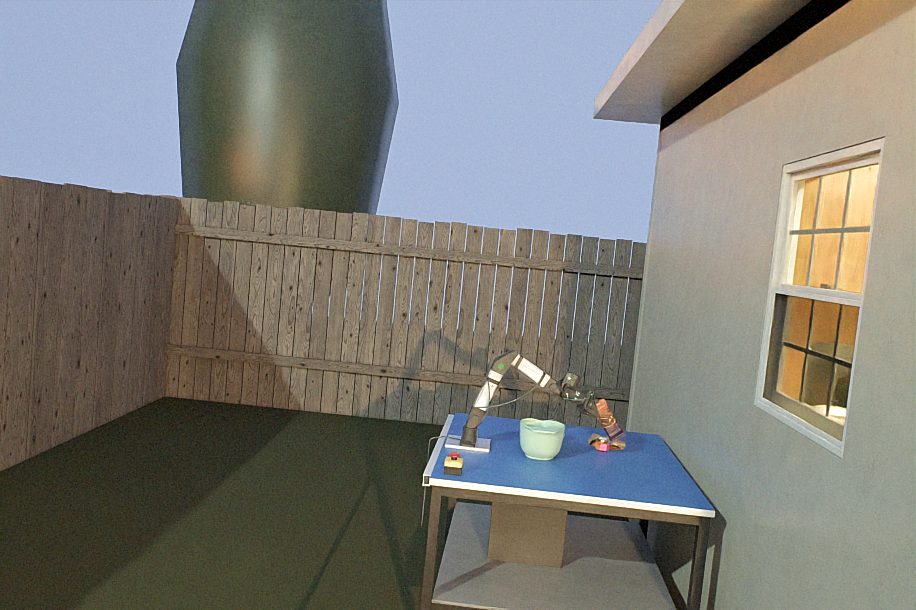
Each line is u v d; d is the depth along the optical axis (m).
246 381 7.749
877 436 2.106
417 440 7.019
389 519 4.845
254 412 7.481
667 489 3.378
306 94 9.836
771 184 3.122
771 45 3.287
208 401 7.752
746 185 3.437
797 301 2.791
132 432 6.411
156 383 7.563
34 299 5.404
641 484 3.416
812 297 2.655
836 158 2.550
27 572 3.820
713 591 3.344
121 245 6.587
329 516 4.950
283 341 7.704
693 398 3.951
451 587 3.394
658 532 4.399
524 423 3.773
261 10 9.785
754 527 2.941
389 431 7.246
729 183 3.695
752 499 2.990
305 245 7.587
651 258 5.340
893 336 2.075
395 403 7.700
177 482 5.313
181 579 3.900
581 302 7.557
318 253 7.631
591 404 3.795
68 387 5.953
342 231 7.609
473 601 3.281
